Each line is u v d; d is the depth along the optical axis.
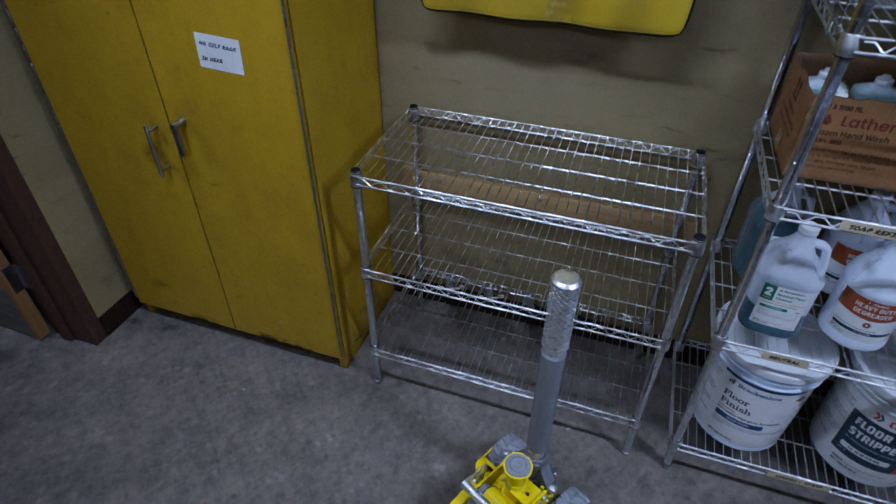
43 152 1.854
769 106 1.498
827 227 1.200
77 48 1.607
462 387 2.084
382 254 2.243
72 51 1.620
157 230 1.986
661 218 1.842
